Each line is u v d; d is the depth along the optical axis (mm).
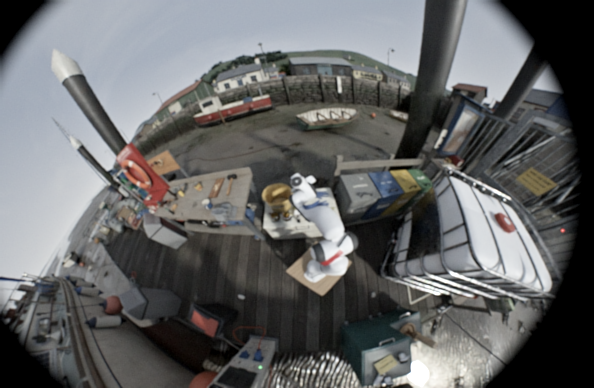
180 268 1355
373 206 1135
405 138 1098
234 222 1485
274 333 601
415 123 805
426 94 429
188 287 1110
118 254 1470
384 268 835
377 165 1128
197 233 1845
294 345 438
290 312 814
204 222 1572
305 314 761
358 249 1212
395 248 880
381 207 1130
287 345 447
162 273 1251
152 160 1127
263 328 639
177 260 1469
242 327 679
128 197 3678
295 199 731
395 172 1089
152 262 1405
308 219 583
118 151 1147
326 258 417
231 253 1525
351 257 1167
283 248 1479
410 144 1048
